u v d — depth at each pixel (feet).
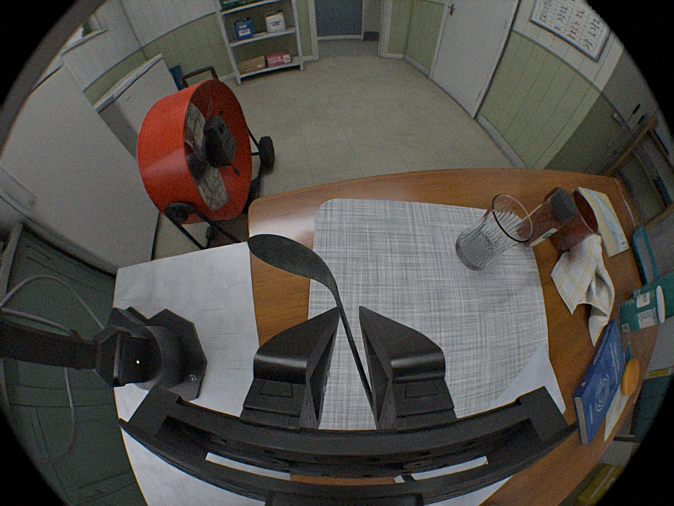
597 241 0.714
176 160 1.758
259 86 6.083
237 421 0.173
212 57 5.526
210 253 1.420
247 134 3.412
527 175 1.024
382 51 6.767
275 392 0.201
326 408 0.633
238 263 1.382
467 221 0.882
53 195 1.145
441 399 0.174
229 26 4.475
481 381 0.624
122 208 2.693
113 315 1.071
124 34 2.269
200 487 0.754
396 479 0.501
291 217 0.925
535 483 0.325
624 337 0.499
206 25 4.061
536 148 3.313
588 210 0.628
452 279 0.785
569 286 0.698
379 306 0.762
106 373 0.582
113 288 2.556
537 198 0.951
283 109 5.217
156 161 1.731
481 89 4.153
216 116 2.181
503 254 0.814
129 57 3.151
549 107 2.383
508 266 0.791
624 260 0.727
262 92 5.827
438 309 0.745
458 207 0.911
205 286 1.329
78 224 1.672
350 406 0.633
